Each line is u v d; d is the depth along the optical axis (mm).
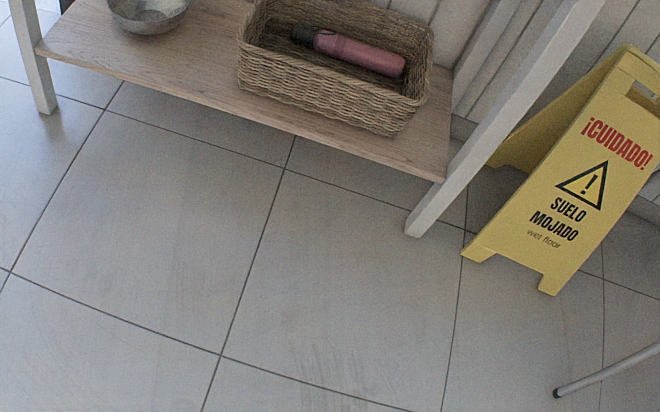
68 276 946
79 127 1134
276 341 943
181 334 923
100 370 862
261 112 943
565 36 595
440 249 1103
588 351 1011
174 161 1123
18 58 1223
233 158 1150
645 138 762
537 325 1034
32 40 938
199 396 866
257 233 1059
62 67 1224
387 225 1116
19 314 888
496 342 1000
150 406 843
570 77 1003
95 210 1030
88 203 1036
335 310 993
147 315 932
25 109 1139
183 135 1166
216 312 957
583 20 562
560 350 1006
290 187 1132
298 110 959
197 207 1071
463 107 1193
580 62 961
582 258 980
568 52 613
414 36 992
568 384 913
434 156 951
